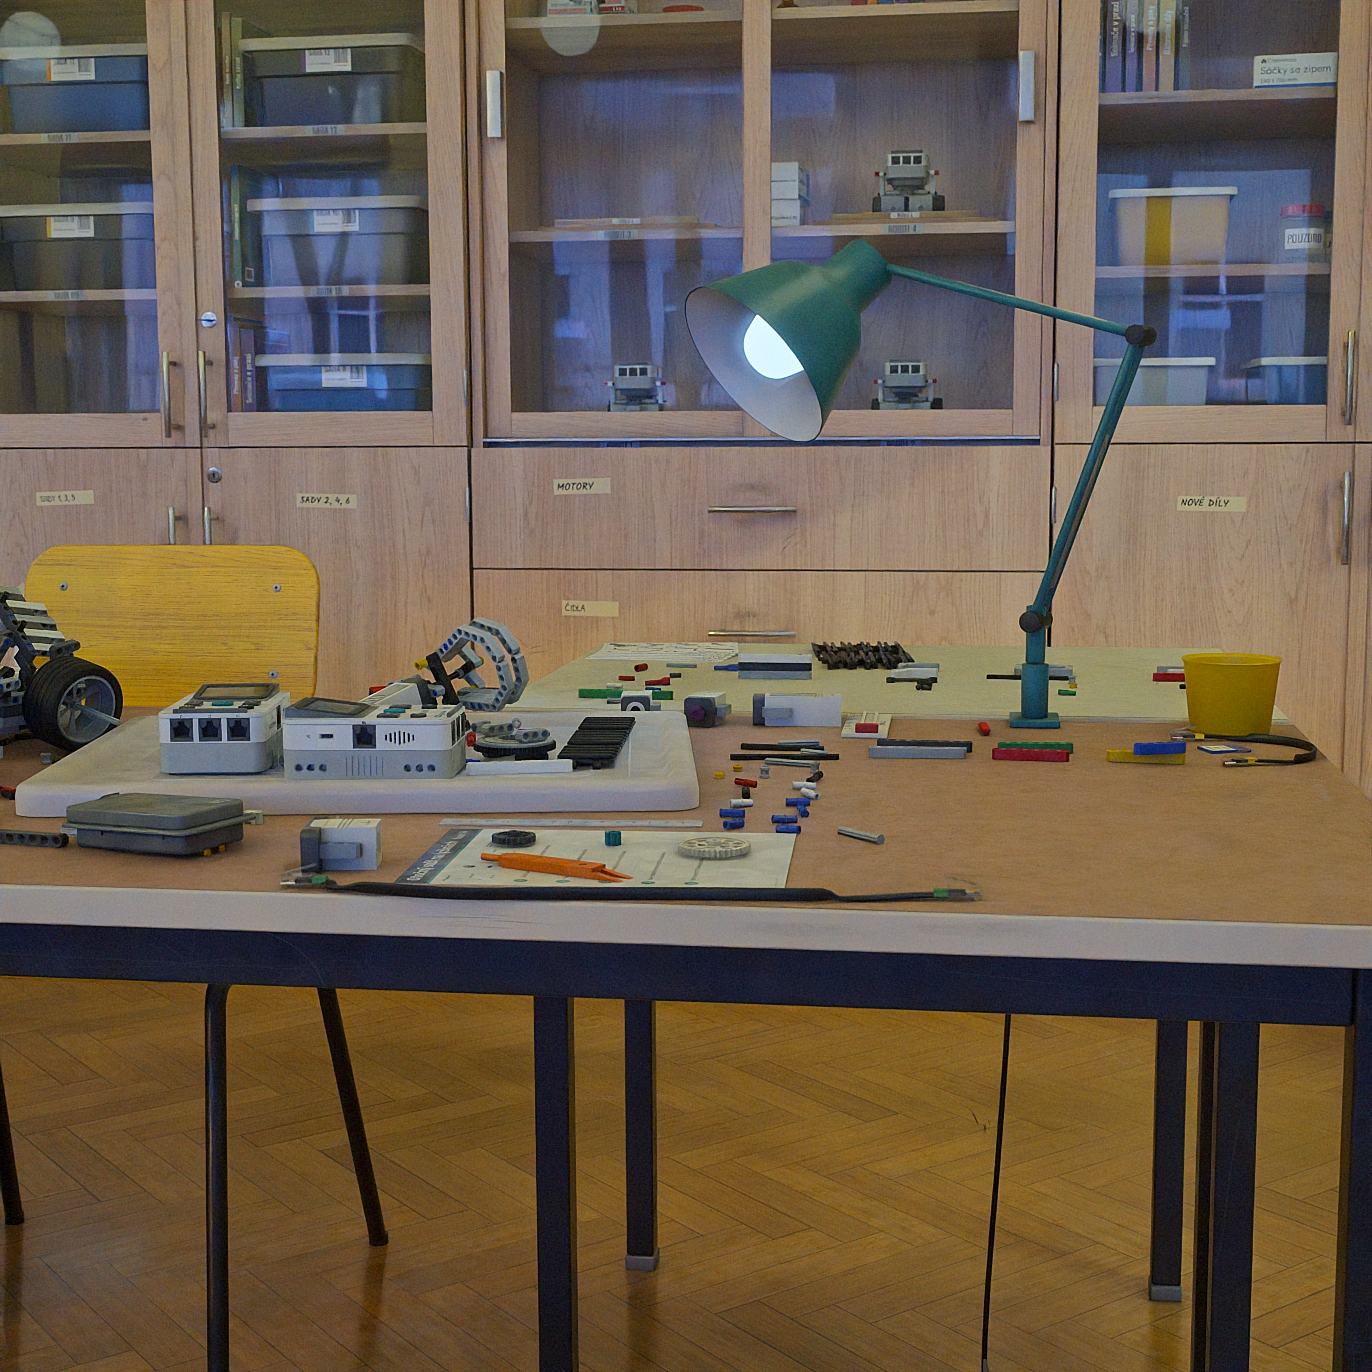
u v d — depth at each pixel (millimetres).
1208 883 1076
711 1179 2603
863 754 1503
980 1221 2461
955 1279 2295
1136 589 3377
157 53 3514
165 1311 2223
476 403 3527
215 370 3571
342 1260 2357
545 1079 1836
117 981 1921
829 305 1601
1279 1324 2175
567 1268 1856
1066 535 1605
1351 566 3313
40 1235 2435
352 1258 2362
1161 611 3375
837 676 1969
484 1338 2153
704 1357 2106
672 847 1172
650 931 1040
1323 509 3315
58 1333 2171
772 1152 2698
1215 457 3330
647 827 1235
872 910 1023
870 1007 1064
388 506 3554
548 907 1047
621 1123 2814
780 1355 2110
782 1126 2798
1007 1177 2604
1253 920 996
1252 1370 2070
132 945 1123
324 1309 2226
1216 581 3355
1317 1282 2281
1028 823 1240
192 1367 2090
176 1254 2377
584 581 3518
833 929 1025
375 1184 2373
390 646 3587
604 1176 2616
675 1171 2632
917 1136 2756
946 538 3414
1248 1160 1628
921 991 1058
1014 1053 3117
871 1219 2469
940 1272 2314
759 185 3412
